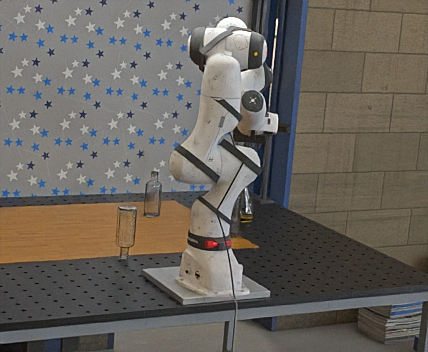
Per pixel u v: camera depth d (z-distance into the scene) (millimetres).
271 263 3310
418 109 5434
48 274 3017
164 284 2955
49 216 3647
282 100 5153
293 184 5171
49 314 2696
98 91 3949
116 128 4015
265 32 5197
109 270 3102
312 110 5131
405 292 3191
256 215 3909
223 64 2866
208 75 2881
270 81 3364
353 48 5167
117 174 4057
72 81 3894
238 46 2927
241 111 3287
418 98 5419
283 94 5143
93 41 3899
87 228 3534
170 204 3963
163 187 4161
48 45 3823
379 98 5304
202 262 2926
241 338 5163
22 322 2631
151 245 3395
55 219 3614
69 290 2894
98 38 3905
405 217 5544
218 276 2897
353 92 5222
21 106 3824
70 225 3554
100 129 3985
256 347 5060
